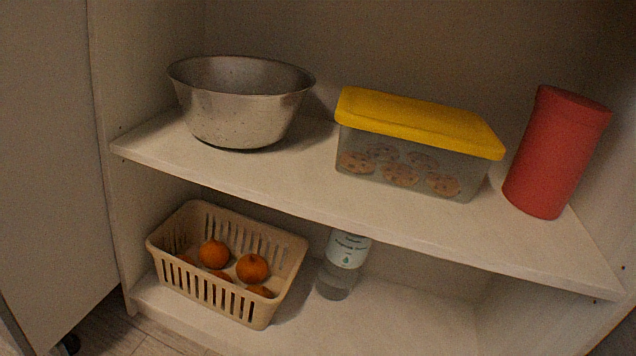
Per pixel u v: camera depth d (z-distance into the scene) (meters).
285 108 0.470
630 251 0.234
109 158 0.545
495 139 0.372
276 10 0.631
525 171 0.372
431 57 0.523
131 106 0.565
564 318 0.310
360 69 0.595
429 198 0.414
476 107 0.509
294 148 0.539
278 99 0.450
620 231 0.258
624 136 0.284
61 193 0.489
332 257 0.635
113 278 0.662
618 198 0.276
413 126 0.408
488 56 0.470
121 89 0.532
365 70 0.591
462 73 0.503
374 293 0.687
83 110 0.495
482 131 0.402
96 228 0.582
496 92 0.482
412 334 0.577
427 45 0.519
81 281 0.570
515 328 0.421
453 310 0.617
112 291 0.794
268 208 0.815
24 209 0.429
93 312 0.729
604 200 0.302
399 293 0.681
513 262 0.293
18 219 0.422
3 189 0.392
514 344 0.403
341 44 0.596
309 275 0.747
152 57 0.583
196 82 0.618
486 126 0.413
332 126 0.627
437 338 0.559
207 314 0.646
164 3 0.573
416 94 0.559
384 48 0.559
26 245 0.442
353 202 0.409
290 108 0.478
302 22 0.616
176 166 0.478
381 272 0.724
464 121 0.437
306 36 0.622
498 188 0.433
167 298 0.679
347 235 0.594
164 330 0.703
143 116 0.603
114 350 0.643
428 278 0.667
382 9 0.536
